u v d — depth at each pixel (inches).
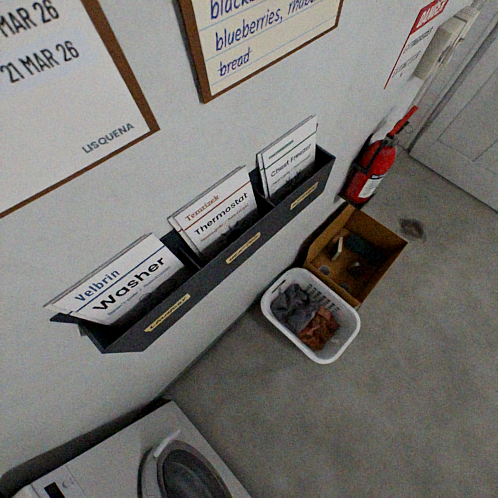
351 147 31.07
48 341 14.02
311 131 18.93
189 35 8.17
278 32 10.65
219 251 19.51
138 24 7.31
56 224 9.60
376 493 48.85
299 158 19.93
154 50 8.03
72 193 9.22
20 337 12.31
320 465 50.03
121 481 27.99
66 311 12.86
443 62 27.29
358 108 23.98
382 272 58.01
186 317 29.21
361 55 17.66
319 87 16.48
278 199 21.34
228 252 17.65
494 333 62.43
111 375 24.44
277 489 48.24
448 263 69.53
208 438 50.77
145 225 13.27
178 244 16.69
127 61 7.42
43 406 18.81
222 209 16.81
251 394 54.26
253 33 9.80
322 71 15.50
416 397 55.77
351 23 14.43
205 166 13.58
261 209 20.70
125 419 43.35
